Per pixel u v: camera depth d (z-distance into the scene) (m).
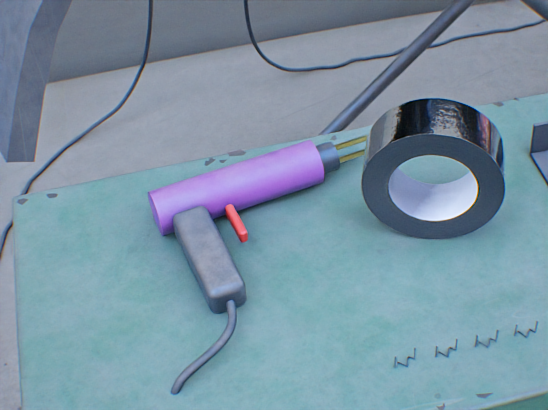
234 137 1.797
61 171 1.765
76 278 0.892
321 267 0.881
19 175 1.766
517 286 0.848
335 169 0.952
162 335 0.837
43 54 0.938
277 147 1.003
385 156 0.835
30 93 0.954
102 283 0.885
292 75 1.920
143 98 1.903
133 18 1.907
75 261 0.907
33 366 0.821
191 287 0.875
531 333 0.809
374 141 0.850
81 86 1.948
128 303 0.866
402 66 1.606
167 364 0.815
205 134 1.810
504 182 0.835
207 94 1.896
